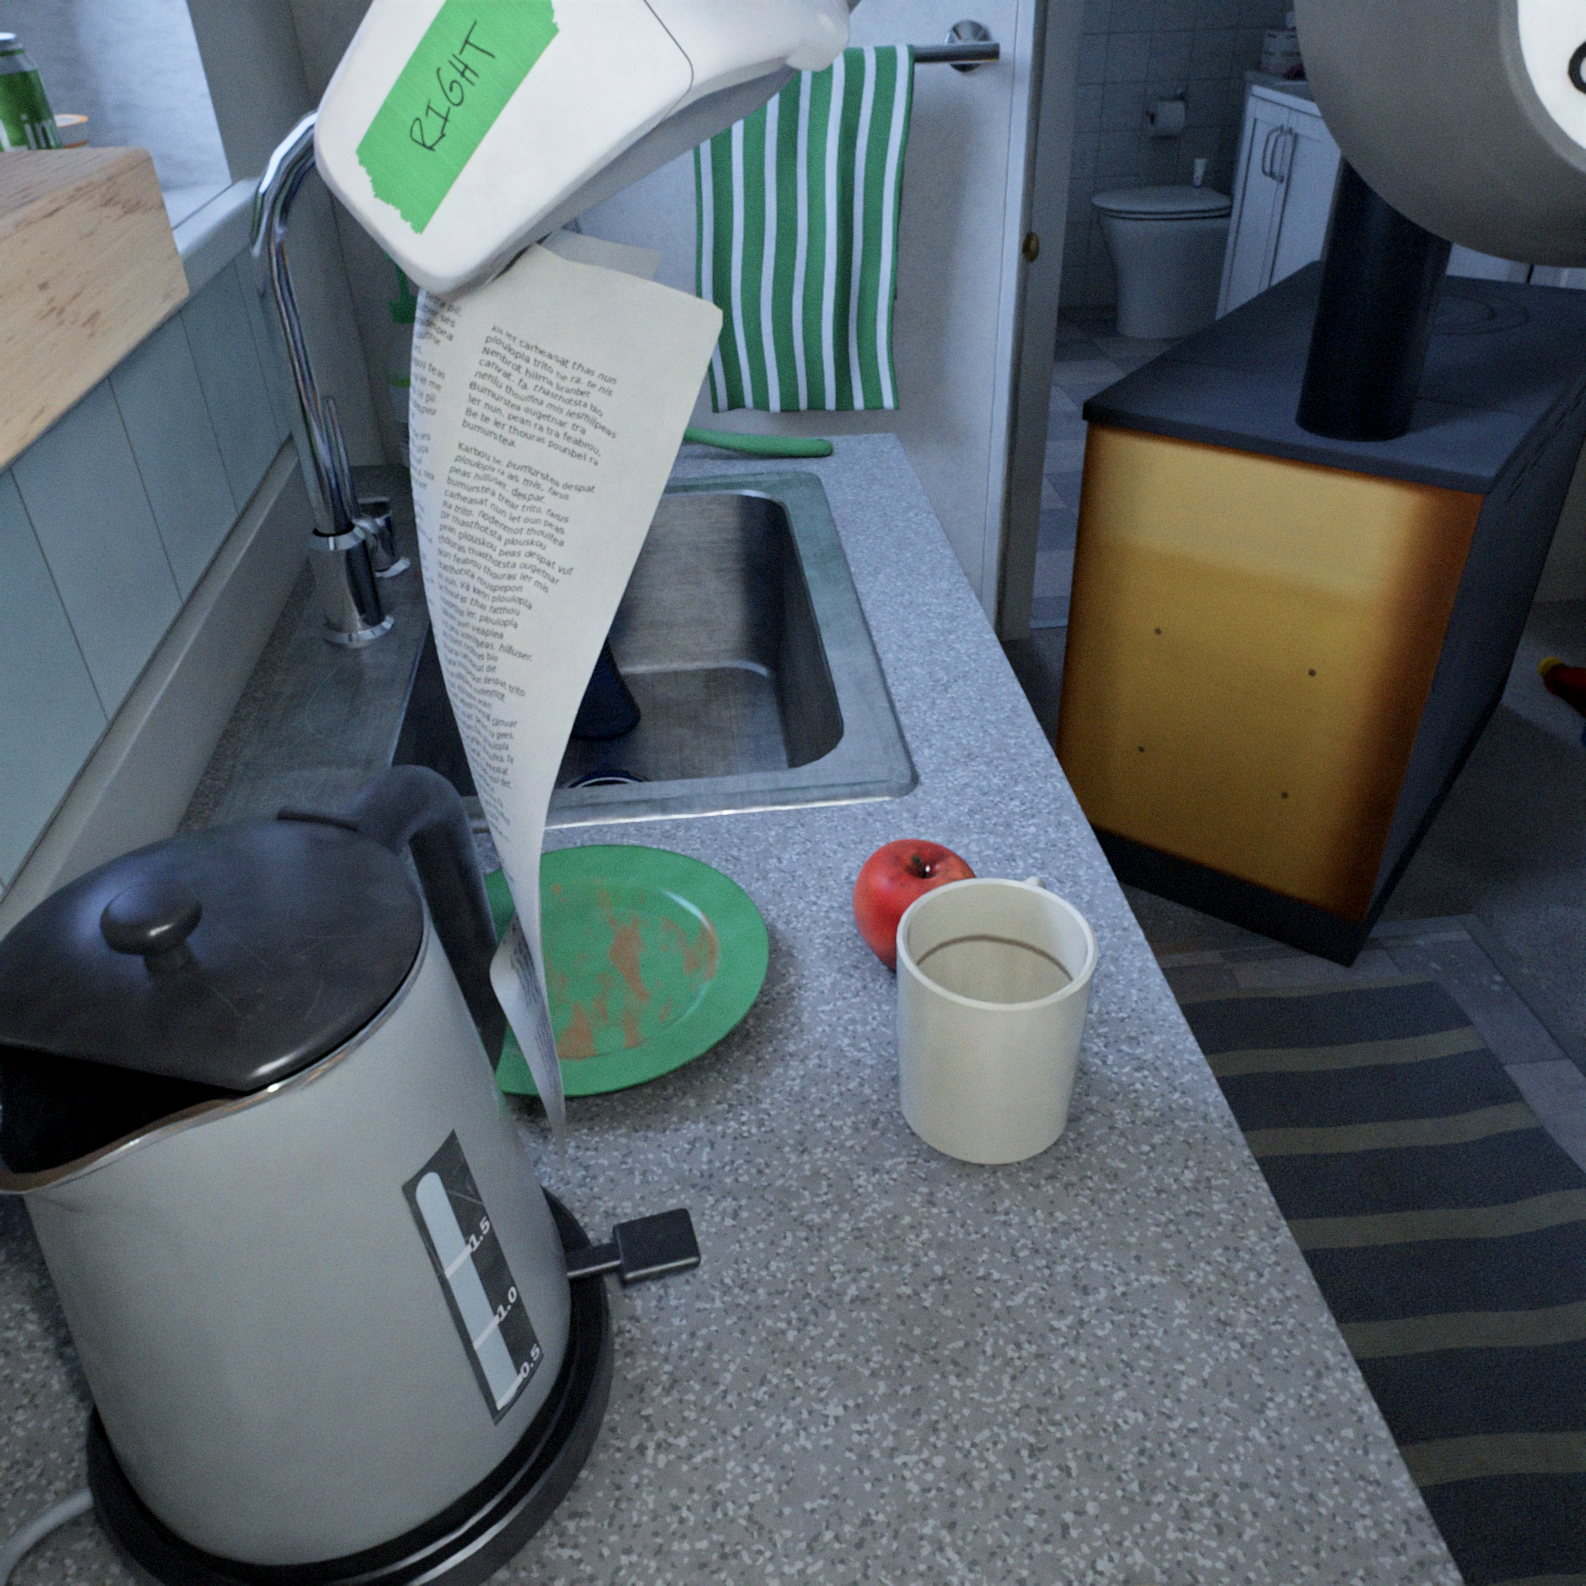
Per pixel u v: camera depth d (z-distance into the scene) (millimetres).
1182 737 1941
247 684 919
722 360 1422
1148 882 2111
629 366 370
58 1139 398
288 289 830
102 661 733
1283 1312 497
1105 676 1971
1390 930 2028
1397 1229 1578
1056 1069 531
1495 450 1584
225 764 834
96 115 1003
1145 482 1781
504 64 225
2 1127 320
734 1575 425
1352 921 1917
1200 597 1814
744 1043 621
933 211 1422
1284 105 3721
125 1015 331
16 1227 545
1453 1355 1443
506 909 686
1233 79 4630
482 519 369
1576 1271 1523
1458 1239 1565
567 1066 591
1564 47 166
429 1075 364
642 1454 459
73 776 688
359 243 1380
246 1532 391
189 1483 382
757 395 1442
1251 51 4585
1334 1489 443
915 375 1523
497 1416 415
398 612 1000
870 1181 553
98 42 976
